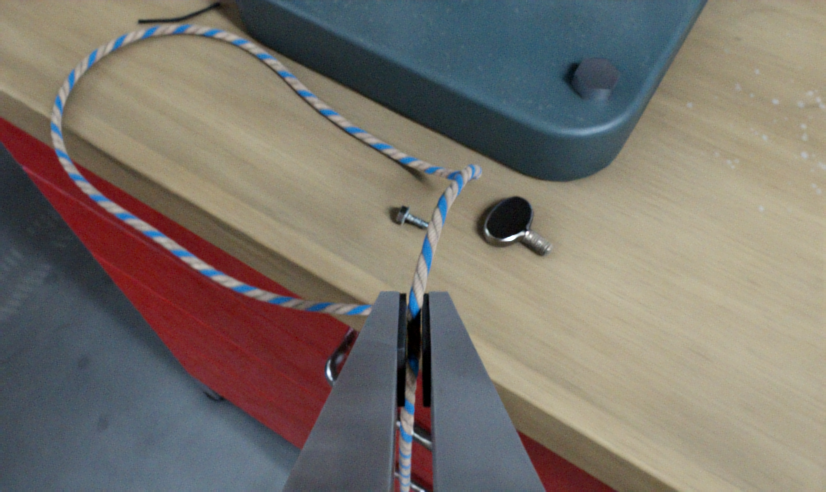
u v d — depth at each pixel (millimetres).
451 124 294
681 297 266
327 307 260
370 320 177
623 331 260
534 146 275
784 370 252
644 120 309
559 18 292
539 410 248
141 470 1113
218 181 294
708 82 319
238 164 299
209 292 529
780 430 241
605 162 287
